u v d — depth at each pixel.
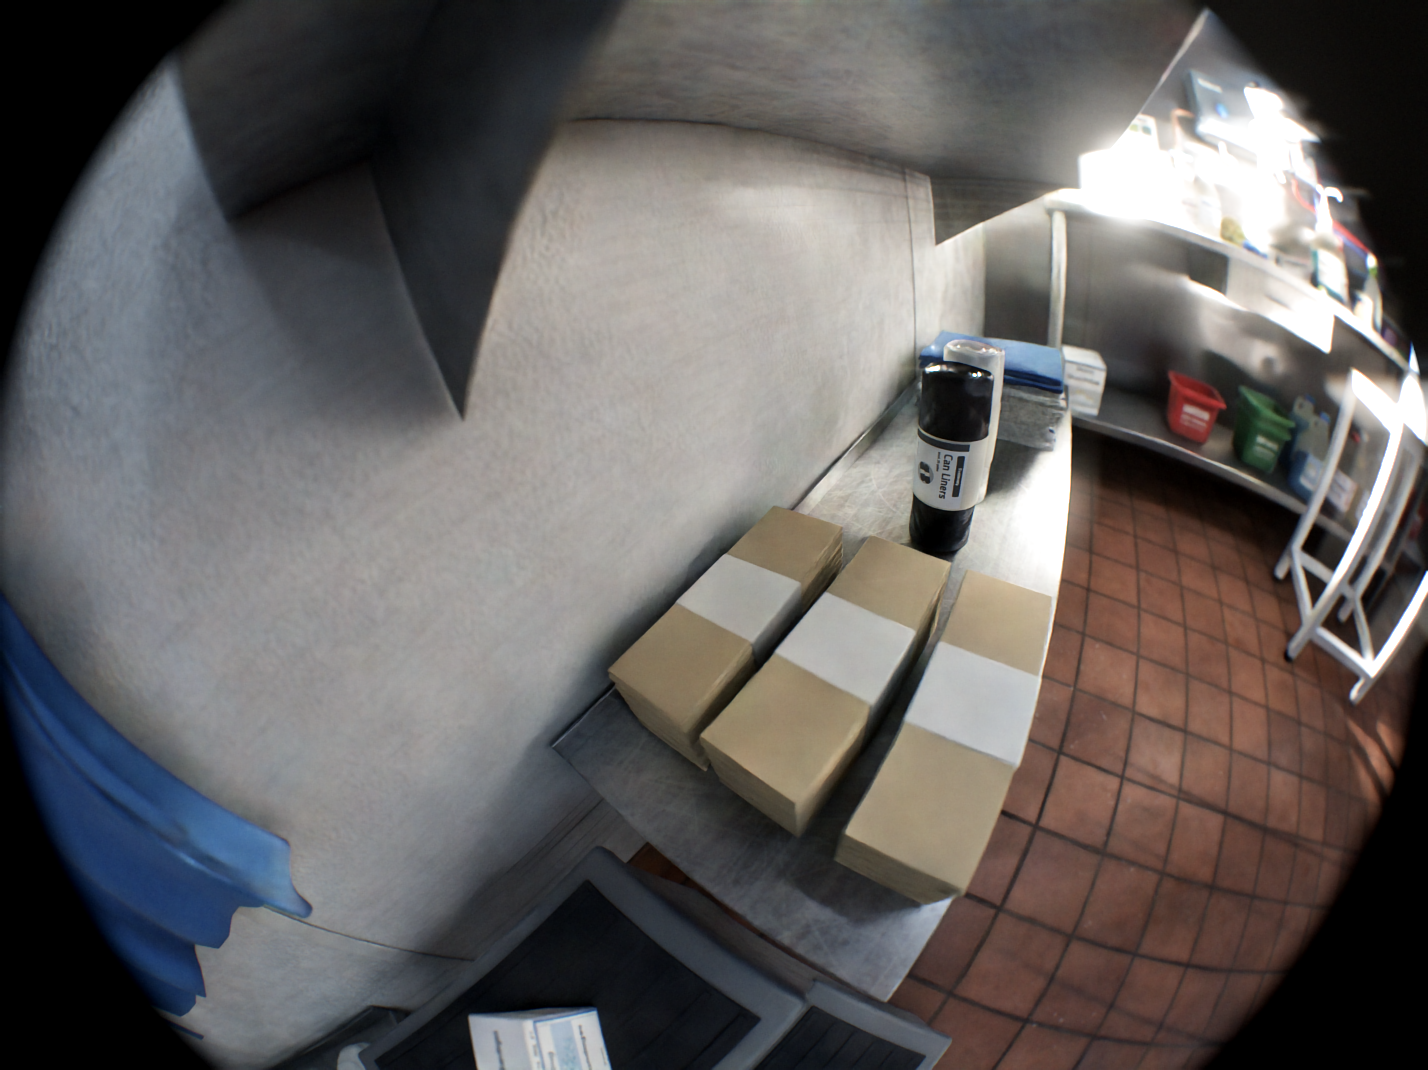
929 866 0.164
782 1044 0.235
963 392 0.338
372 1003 0.193
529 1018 0.127
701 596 0.354
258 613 0.144
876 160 0.459
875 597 0.316
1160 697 0.551
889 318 0.617
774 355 0.414
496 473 0.241
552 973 0.204
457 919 0.288
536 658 0.304
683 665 0.304
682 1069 0.140
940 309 0.843
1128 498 1.008
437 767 0.253
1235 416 0.744
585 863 0.283
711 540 0.426
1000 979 0.319
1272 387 0.549
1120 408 0.990
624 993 0.192
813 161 0.361
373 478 0.184
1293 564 0.441
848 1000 0.266
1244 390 0.588
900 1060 0.186
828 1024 0.245
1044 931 0.350
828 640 0.295
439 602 0.233
